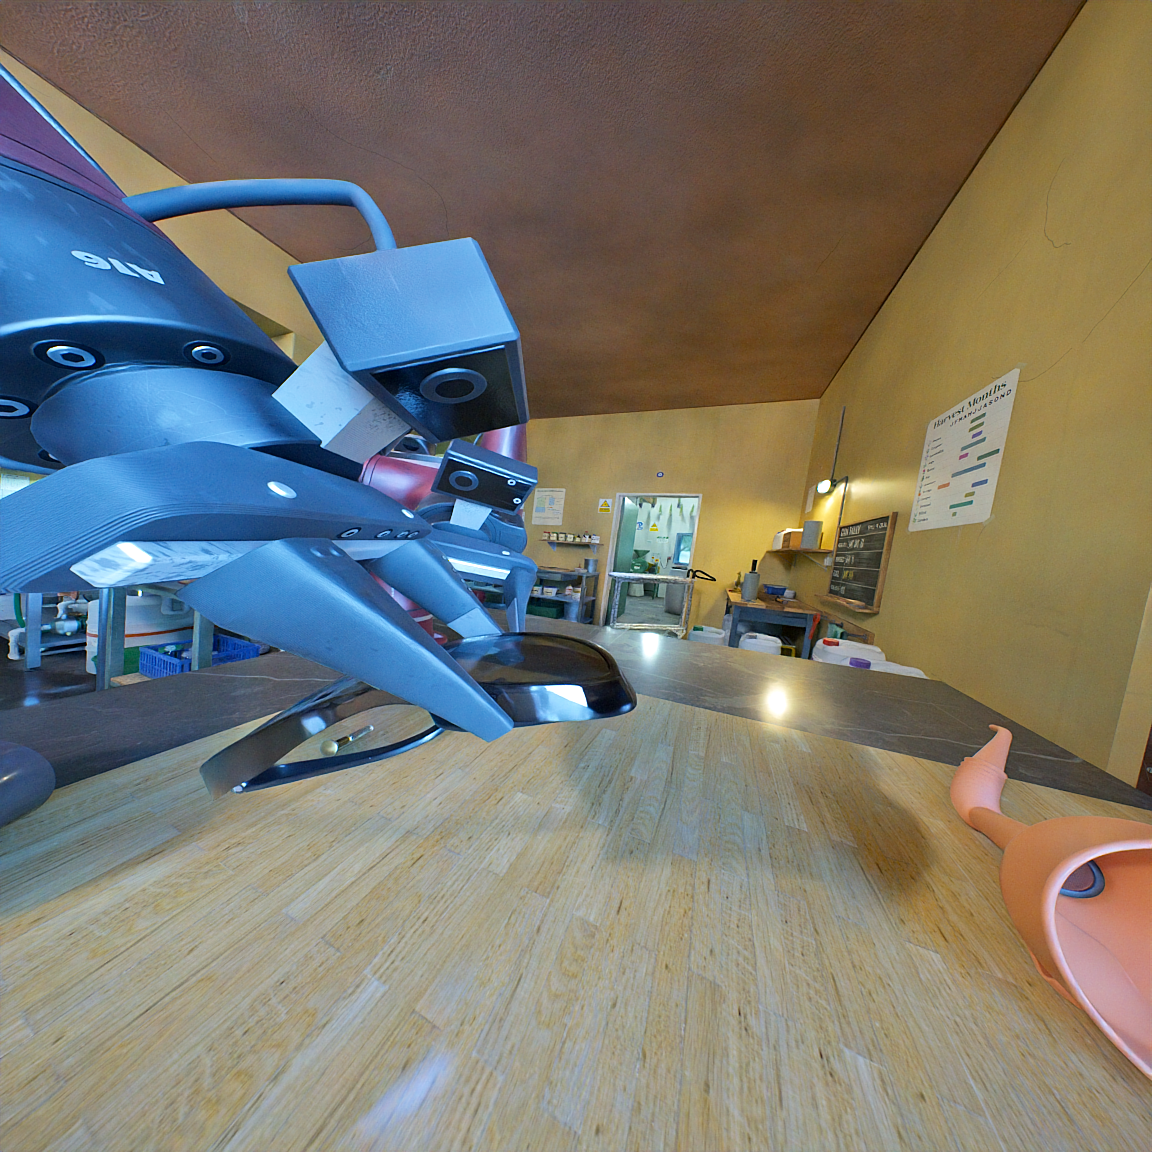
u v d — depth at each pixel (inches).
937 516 46.20
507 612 8.73
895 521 56.80
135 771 12.48
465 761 14.42
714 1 36.99
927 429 51.79
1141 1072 6.63
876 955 8.31
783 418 126.79
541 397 139.34
